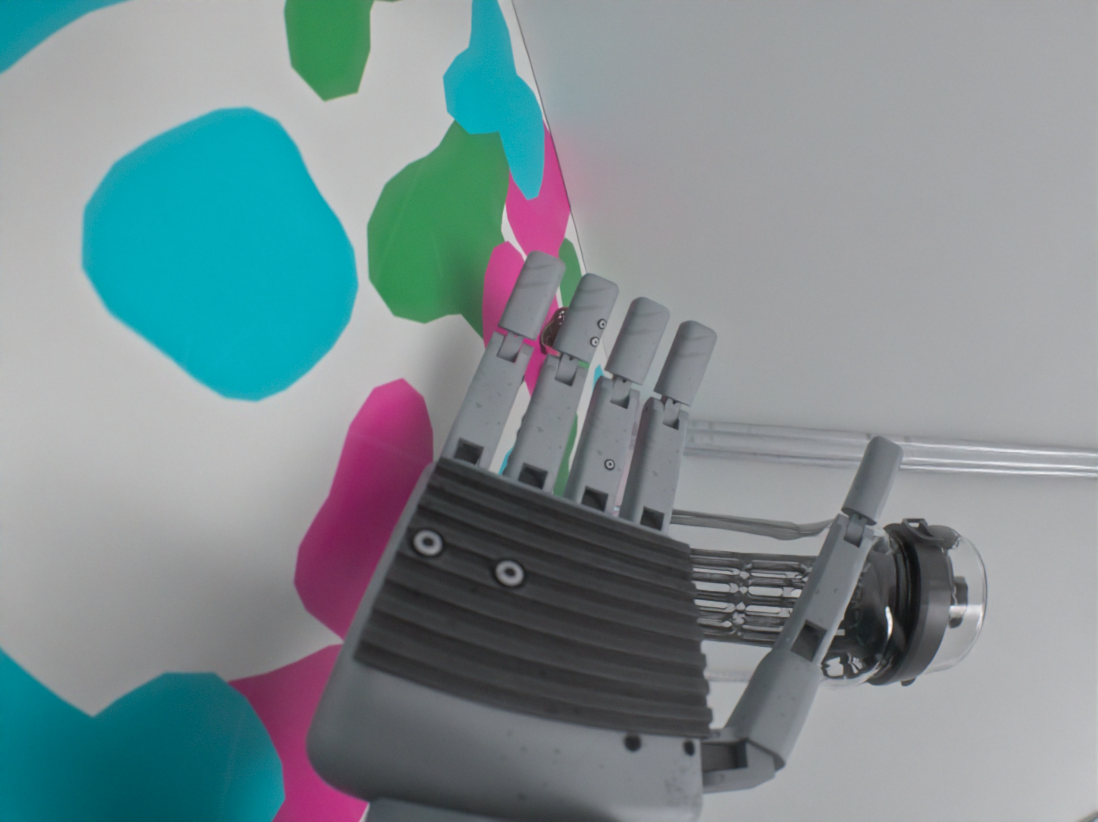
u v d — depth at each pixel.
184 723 0.060
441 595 0.077
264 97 0.076
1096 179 0.104
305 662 0.103
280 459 0.100
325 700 0.058
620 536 0.112
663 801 0.058
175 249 0.065
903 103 0.159
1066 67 0.069
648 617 0.091
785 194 0.241
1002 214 0.176
